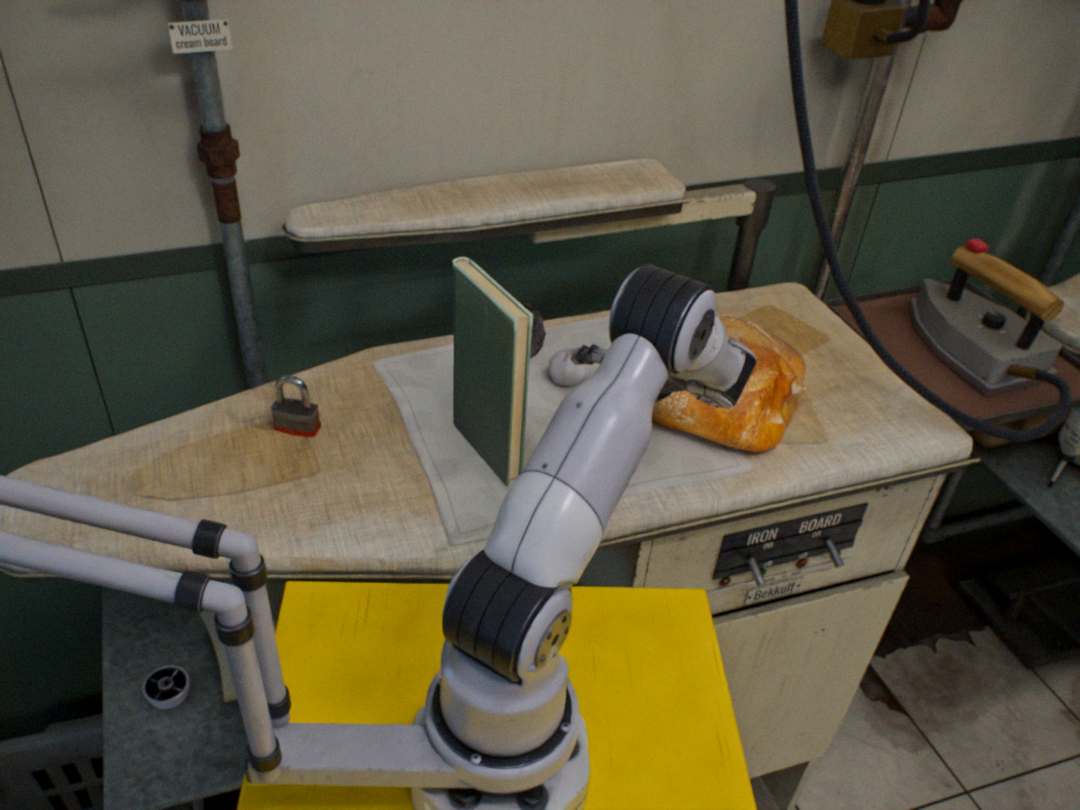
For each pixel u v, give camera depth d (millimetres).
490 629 608
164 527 583
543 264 1386
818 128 1385
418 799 733
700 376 726
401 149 1208
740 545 1120
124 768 1091
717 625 1191
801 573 1200
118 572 550
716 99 1303
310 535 956
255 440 1067
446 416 1108
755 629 1224
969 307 1265
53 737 1546
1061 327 1299
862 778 1787
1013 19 1371
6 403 1261
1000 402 1187
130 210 1150
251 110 1120
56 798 1718
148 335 1262
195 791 1071
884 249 1578
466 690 649
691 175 1368
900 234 1568
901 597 2139
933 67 1380
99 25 1016
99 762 1776
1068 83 1477
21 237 1131
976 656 2014
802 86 932
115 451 1049
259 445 1060
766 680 1319
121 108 1075
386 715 821
